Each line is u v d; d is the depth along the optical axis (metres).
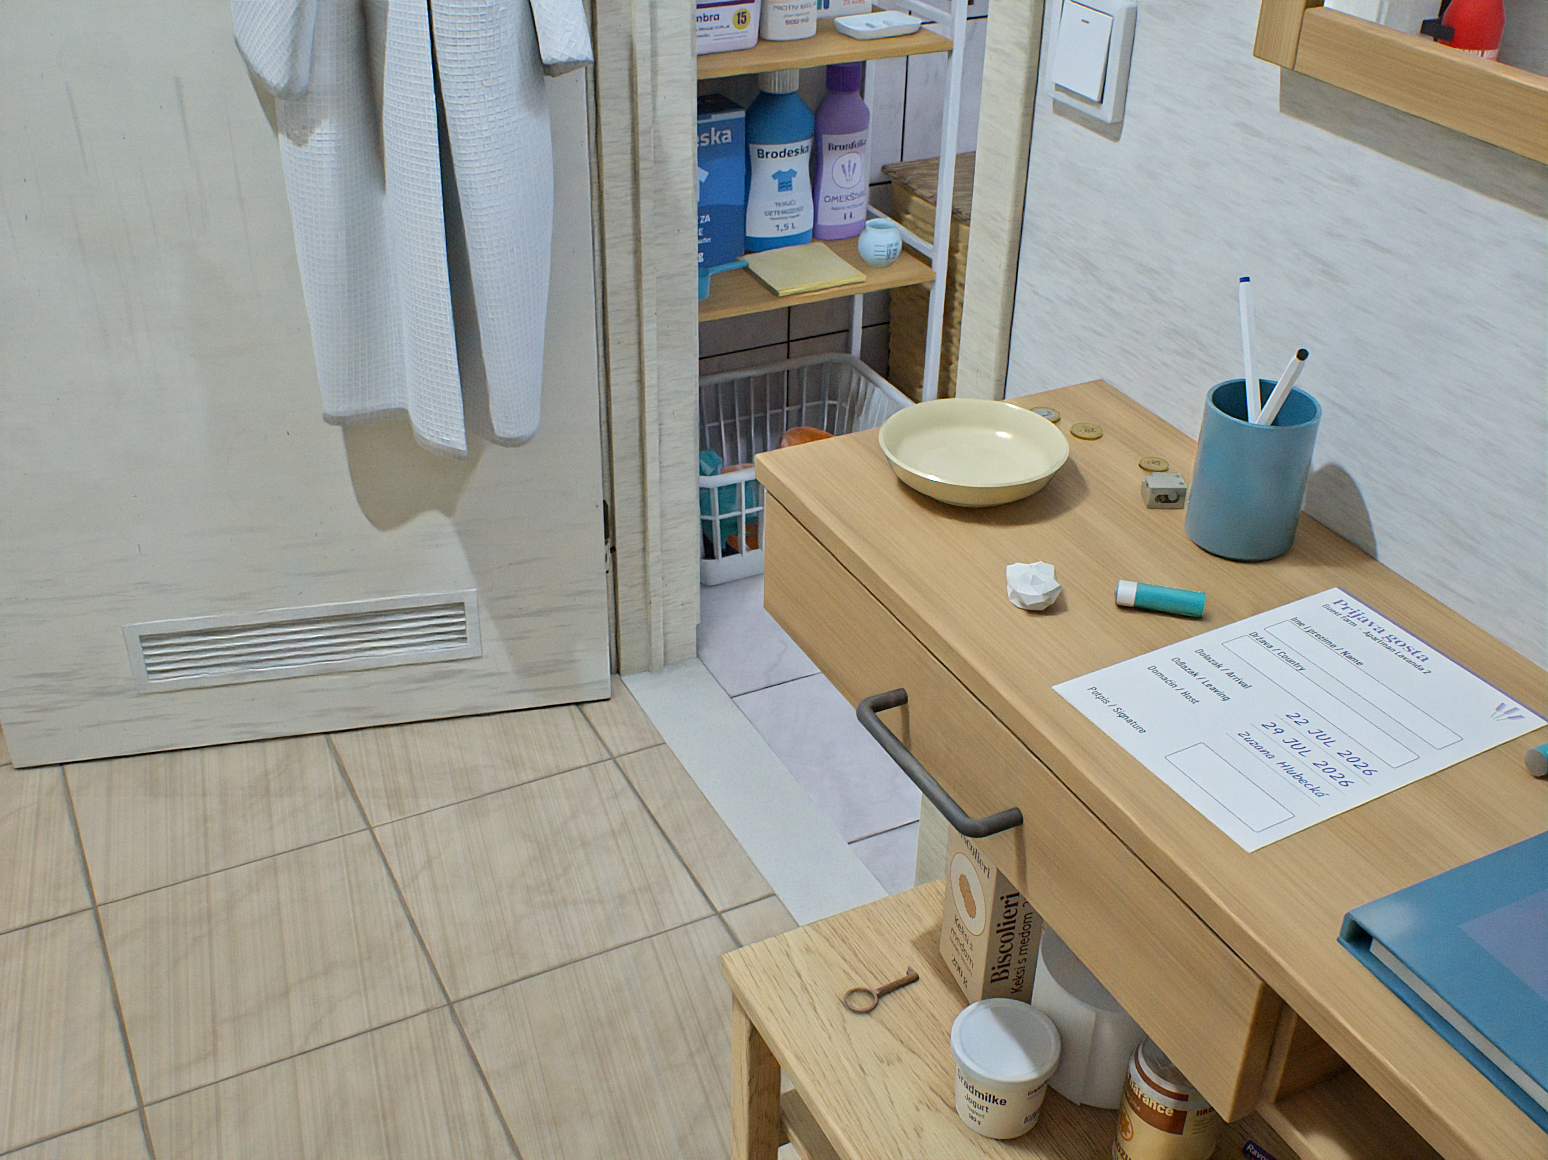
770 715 2.347
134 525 2.056
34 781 2.190
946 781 0.954
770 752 2.275
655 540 2.307
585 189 1.961
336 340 1.887
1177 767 0.821
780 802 2.186
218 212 1.879
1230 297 1.060
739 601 2.595
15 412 1.947
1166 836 0.778
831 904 2.026
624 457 2.231
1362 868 0.762
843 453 1.094
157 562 2.089
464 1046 1.826
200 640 2.163
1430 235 0.905
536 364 1.919
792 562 1.078
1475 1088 0.655
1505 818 0.795
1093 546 1.000
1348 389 0.986
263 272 1.926
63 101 1.780
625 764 2.247
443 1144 1.715
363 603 2.184
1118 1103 1.190
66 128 1.795
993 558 0.986
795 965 1.308
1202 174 1.057
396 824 2.134
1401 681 0.887
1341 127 0.944
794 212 2.595
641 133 1.999
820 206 2.639
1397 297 0.936
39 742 2.188
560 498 2.171
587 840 2.116
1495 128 0.825
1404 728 0.852
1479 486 0.914
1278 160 0.994
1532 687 0.887
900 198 2.716
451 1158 1.700
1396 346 0.944
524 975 1.917
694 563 2.374
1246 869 0.760
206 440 2.019
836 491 1.051
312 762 2.236
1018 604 0.940
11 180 1.810
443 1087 1.777
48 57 1.754
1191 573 0.977
